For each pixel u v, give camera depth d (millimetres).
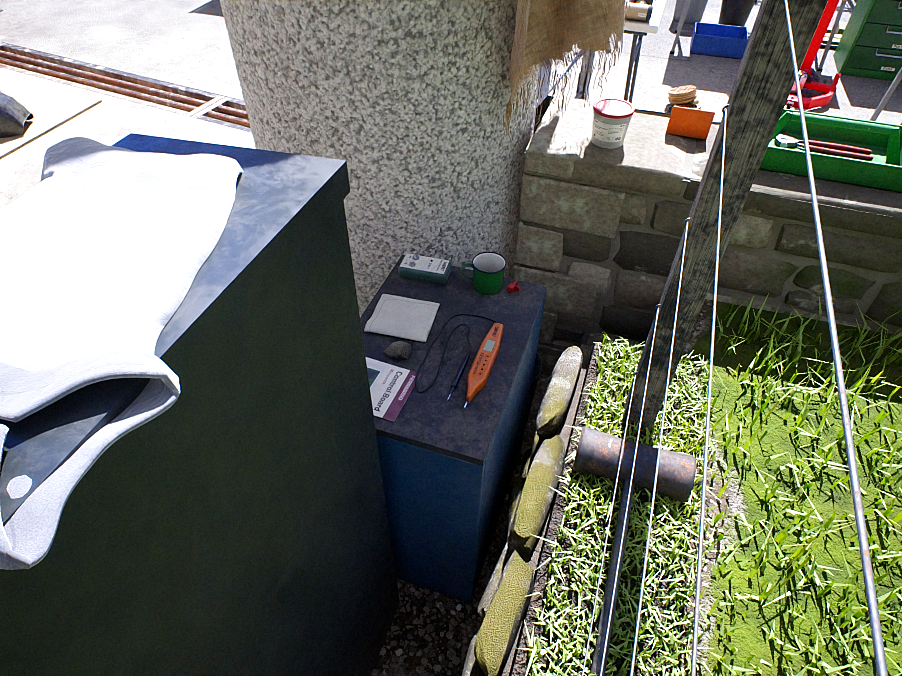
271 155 778
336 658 1274
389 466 1363
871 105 4170
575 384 1685
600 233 1858
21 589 444
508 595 1255
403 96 1533
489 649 1184
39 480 432
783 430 1526
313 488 929
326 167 747
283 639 961
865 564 217
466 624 1720
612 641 1162
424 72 1501
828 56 4803
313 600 1051
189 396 579
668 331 1285
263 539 807
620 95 4253
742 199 1038
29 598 453
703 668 1140
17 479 434
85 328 527
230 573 742
